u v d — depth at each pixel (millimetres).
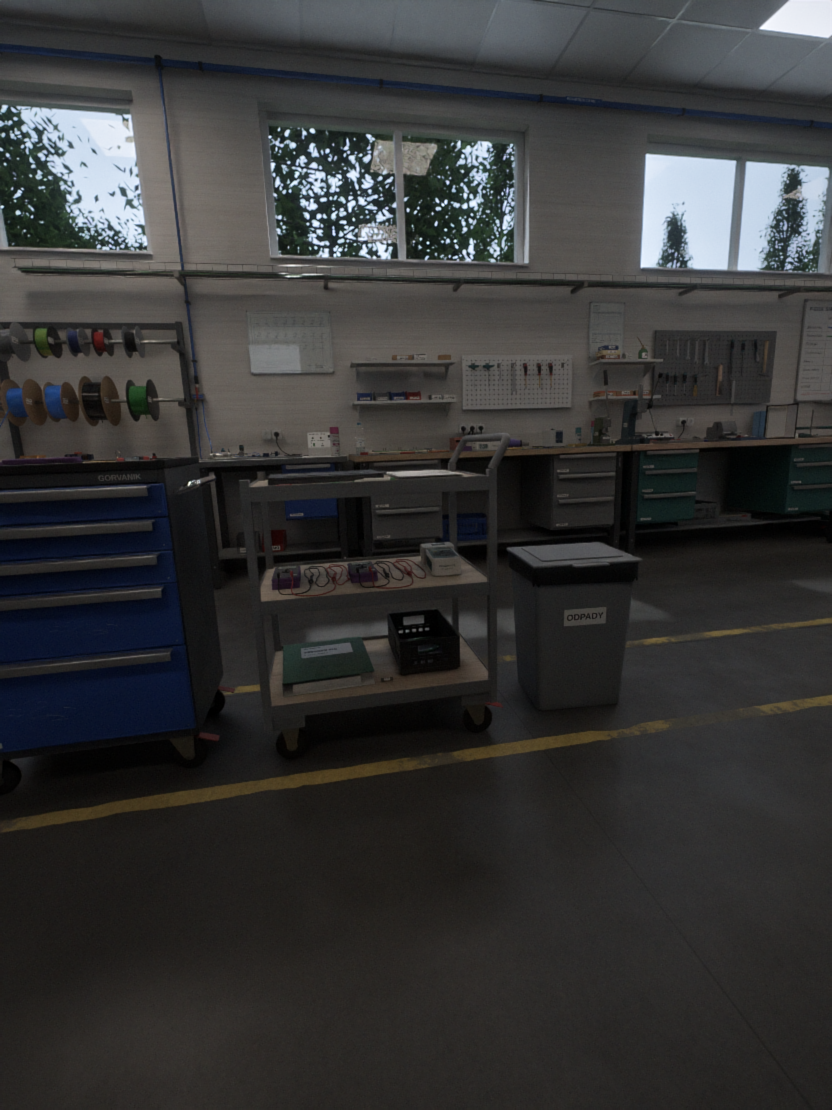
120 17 3203
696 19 3374
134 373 3732
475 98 3821
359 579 1616
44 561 1326
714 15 3347
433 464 3541
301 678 1606
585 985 914
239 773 1544
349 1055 821
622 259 4264
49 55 3249
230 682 2147
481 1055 815
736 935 995
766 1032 833
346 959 975
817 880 1110
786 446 4117
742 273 4492
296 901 1103
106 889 1150
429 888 1123
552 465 3730
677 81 3963
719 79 3957
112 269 3410
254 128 3588
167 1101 771
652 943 985
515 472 4438
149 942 1022
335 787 1466
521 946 988
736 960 948
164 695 1458
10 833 1331
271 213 3799
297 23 3297
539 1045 826
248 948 1003
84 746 1460
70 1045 849
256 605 1440
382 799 1409
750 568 3642
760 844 1212
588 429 4492
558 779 1467
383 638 2033
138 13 3179
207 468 3420
